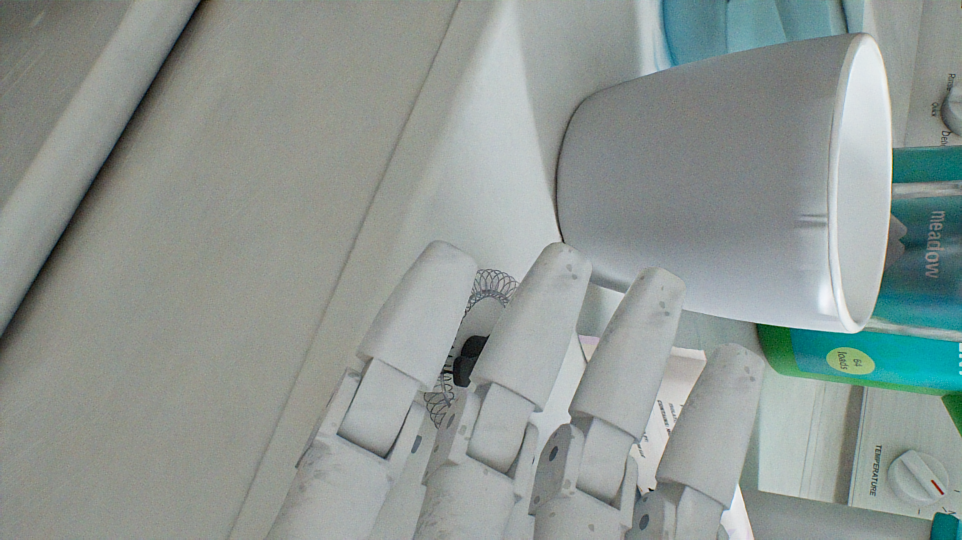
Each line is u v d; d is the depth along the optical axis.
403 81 0.221
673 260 0.209
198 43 0.321
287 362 0.187
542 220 0.229
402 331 0.116
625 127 0.215
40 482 0.221
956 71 0.731
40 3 0.398
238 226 0.231
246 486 0.174
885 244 0.238
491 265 0.208
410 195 0.187
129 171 0.295
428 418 0.189
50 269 0.290
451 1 0.228
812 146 0.178
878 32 0.555
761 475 0.433
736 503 0.262
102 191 0.299
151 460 0.197
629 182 0.211
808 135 0.179
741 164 0.189
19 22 0.402
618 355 0.133
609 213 0.217
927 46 0.752
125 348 0.232
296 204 0.220
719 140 0.193
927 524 0.302
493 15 0.207
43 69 0.335
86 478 0.209
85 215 0.297
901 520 0.307
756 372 0.139
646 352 0.134
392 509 0.180
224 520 0.172
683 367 0.229
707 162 0.195
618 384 0.131
